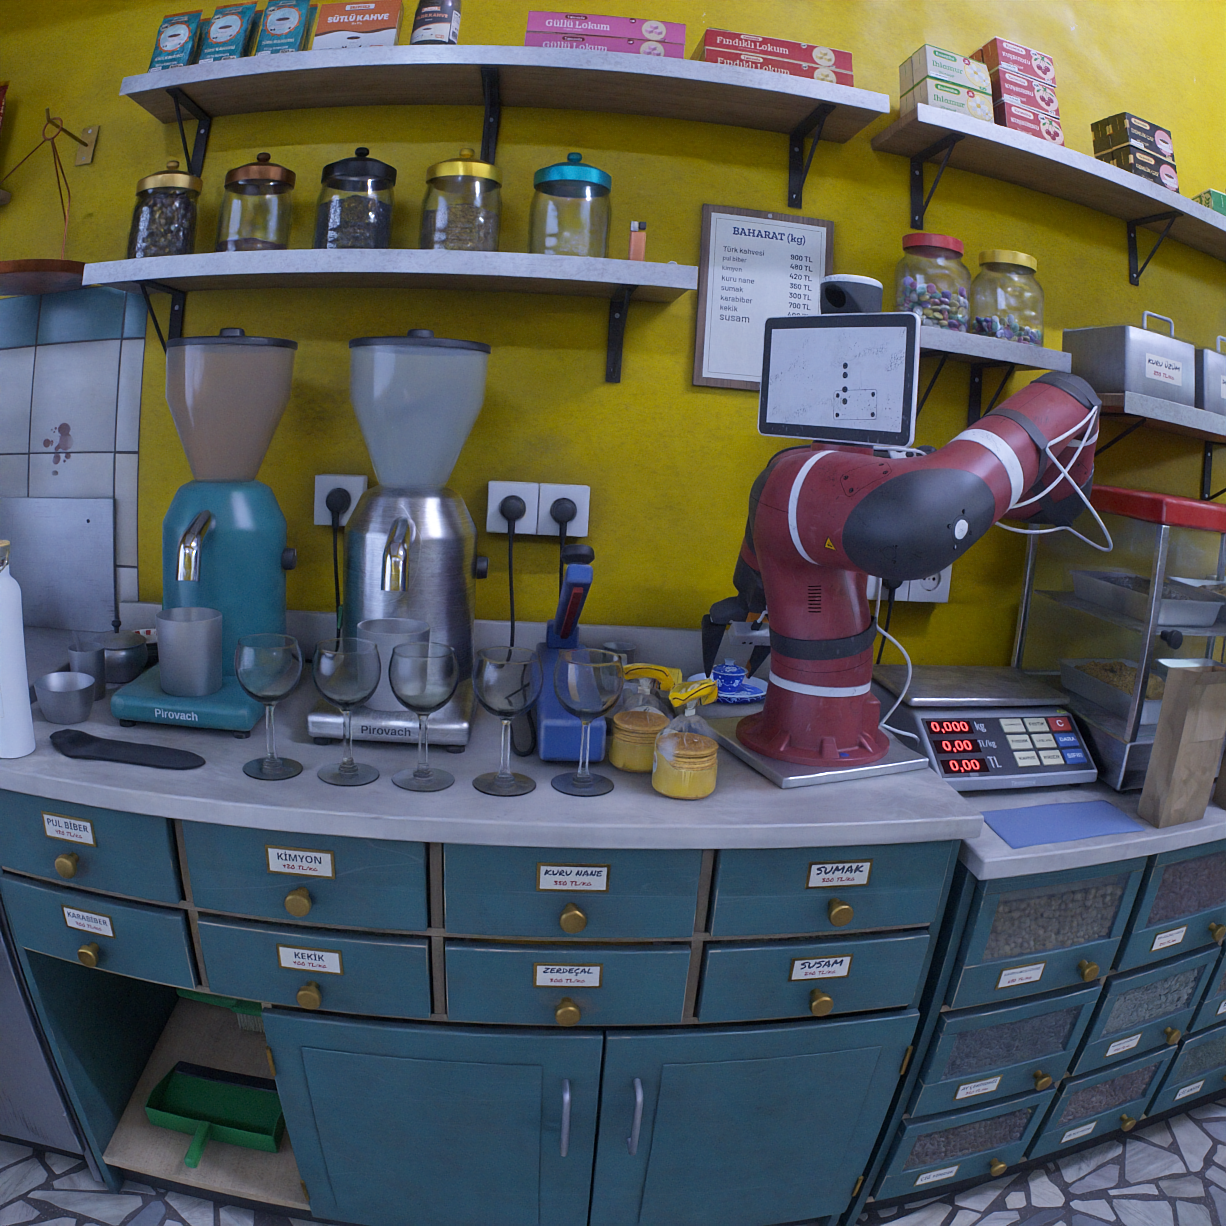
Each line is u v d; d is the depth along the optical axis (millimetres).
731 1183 1086
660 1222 1096
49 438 1391
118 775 922
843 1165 1106
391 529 1165
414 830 926
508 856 961
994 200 1473
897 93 1424
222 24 1112
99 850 919
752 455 1516
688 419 1497
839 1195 1122
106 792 888
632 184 1420
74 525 1412
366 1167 1029
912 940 1032
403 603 1199
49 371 1369
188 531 1106
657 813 980
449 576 1222
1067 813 1128
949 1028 1069
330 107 1346
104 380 1386
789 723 1148
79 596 1434
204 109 1271
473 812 949
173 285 1297
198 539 1106
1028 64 1232
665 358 1476
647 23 1187
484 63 1155
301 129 1348
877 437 1063
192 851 929
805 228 1446
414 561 1192
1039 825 1093
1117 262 1513
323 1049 989
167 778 938
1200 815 1067
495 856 960
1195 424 1235
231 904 944
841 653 1120
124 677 1248
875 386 1059
